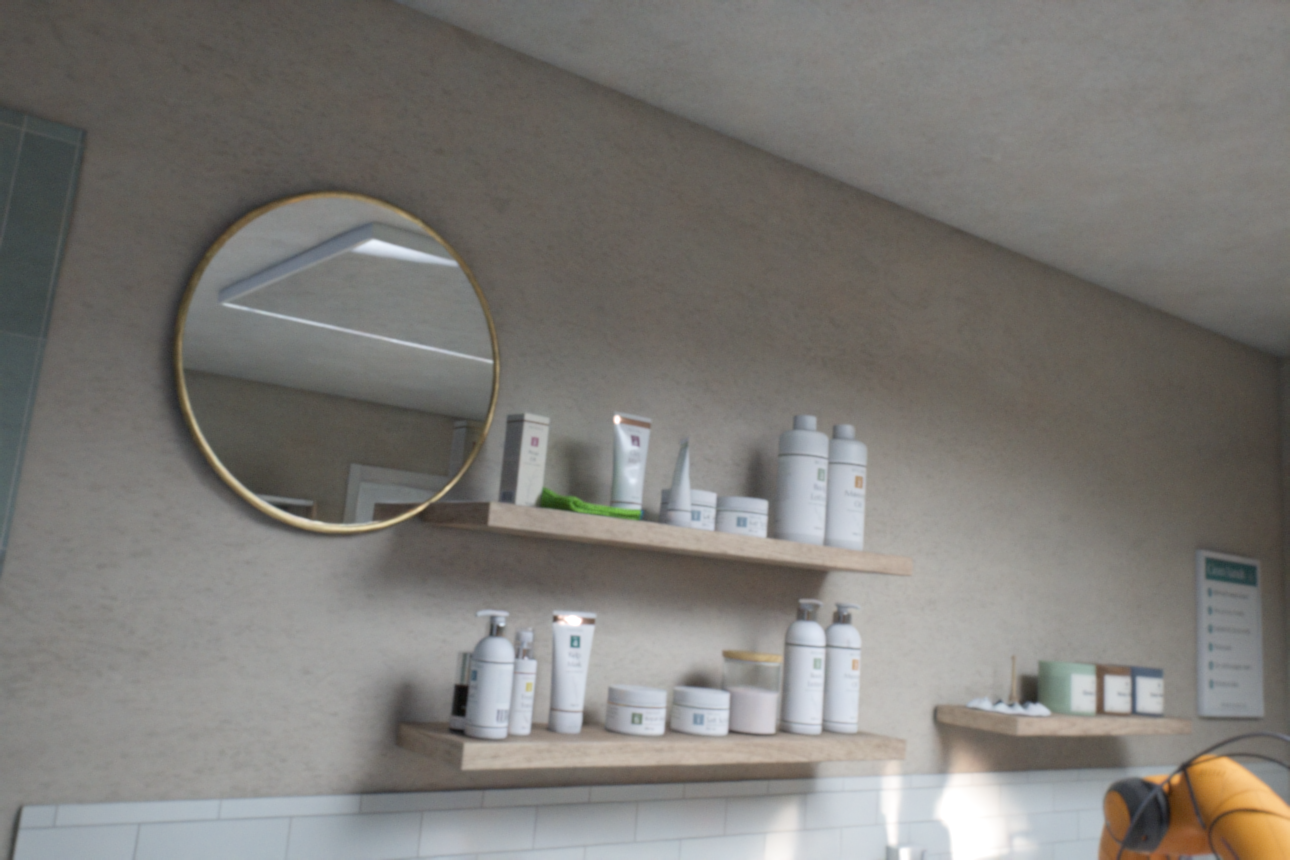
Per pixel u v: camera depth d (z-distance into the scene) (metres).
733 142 2.208
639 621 1.948
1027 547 2.635
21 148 1.441
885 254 2.444
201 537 1.529
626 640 1.928
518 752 1.553
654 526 1.735
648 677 1.947
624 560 1.943
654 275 2.052
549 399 1.887
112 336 1.489
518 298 1.873
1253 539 3.291
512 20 1.823
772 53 1.855
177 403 1.529
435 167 1.806
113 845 1.417
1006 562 2.581
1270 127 1.959
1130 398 2.974
